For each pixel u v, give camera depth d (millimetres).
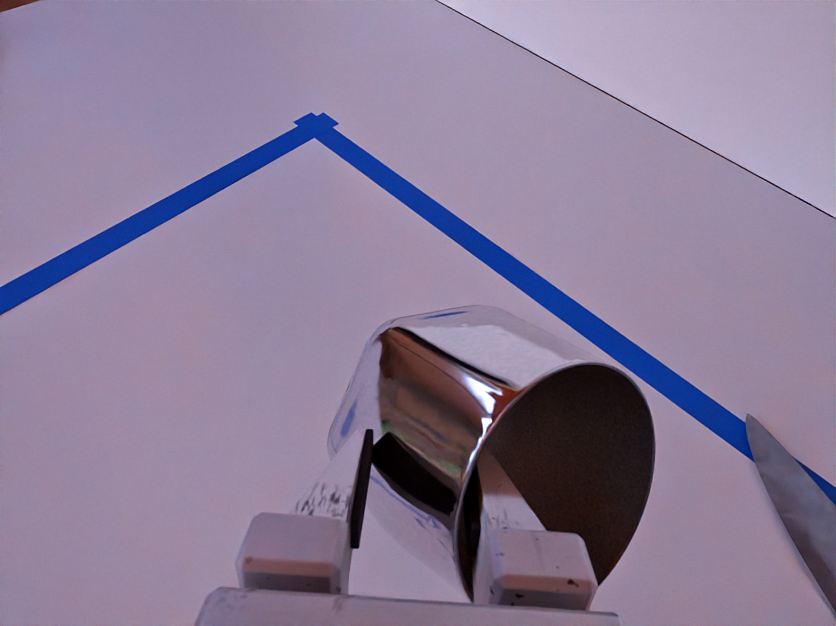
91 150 425
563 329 366
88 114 449
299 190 420
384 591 265
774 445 325
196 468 291
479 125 489
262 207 406
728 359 364
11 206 384
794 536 295
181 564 264
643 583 278
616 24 488
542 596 83
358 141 460
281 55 524
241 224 394
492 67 546
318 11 579
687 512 301
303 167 435
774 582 284
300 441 305
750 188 472
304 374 329
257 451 299
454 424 114
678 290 396
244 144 445
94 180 406
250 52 522
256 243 385
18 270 354
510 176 452
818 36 390
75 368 318
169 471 289
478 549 106
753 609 276
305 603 72
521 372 116
